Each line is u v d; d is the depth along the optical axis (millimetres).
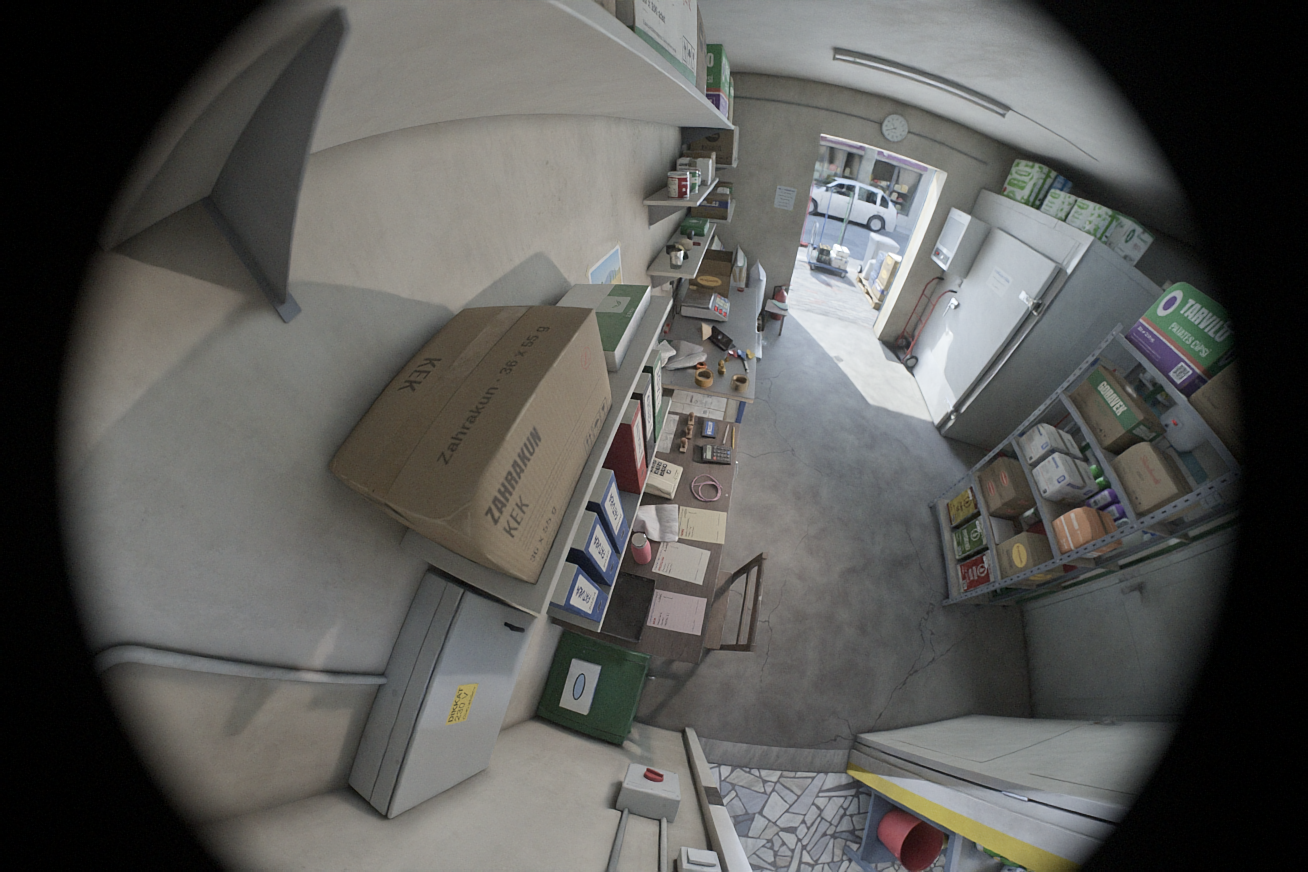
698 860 304
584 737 971
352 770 243
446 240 371
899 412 2657
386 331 327
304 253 182
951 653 1368
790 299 3937
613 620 1112
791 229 2736
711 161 1471
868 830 756
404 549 423
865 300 4080
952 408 2267
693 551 1267
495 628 546
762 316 3626
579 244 775
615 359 586
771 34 782
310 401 241
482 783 435
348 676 280
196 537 119
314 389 243
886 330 3260
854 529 2010
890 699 1298
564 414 375
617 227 981
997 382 1766
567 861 281
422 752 312
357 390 305
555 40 109
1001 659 1230
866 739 1107
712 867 292
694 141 1561
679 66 268
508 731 781
